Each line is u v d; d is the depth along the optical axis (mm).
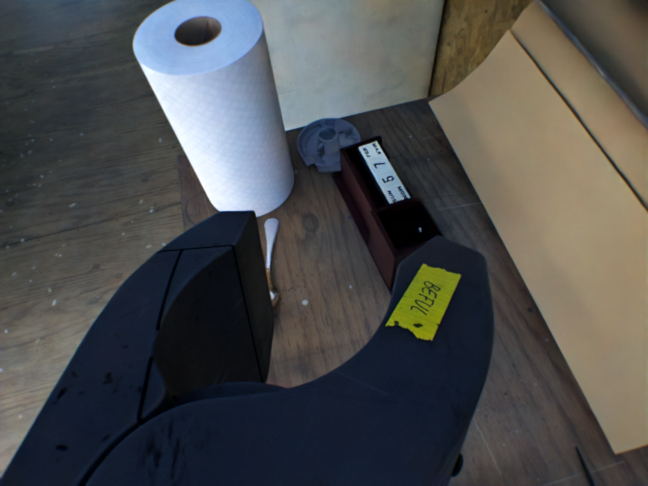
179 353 109
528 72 500
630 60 416
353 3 1117
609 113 421
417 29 1232
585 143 440
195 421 80
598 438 423
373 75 1333
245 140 459
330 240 553
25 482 73
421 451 74
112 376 88
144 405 83
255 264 152
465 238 541
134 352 92
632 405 383
